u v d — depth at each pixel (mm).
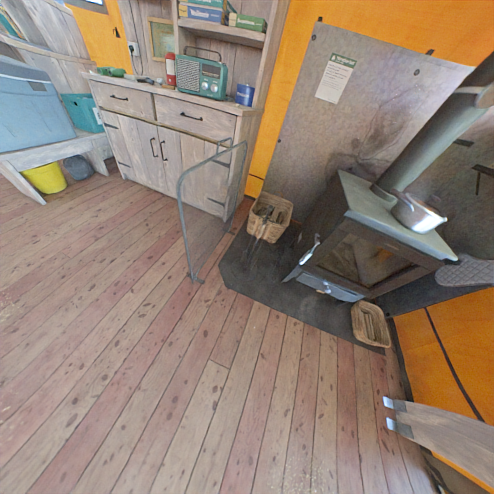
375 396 693
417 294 792
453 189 791
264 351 755
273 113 1079
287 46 799
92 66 1149
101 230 1010
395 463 538
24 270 718
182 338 717
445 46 600
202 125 843
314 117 915
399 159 575
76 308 681
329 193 811
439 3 550
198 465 452
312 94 840
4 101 707
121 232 1039
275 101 1022
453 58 612
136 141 1082
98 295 747
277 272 1103
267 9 662
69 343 587
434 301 692
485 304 583
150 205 1284
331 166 1072
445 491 508
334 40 653
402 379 762
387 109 753
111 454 426
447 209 791
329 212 701
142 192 1375
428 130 471
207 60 665
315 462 506
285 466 488
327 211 732
